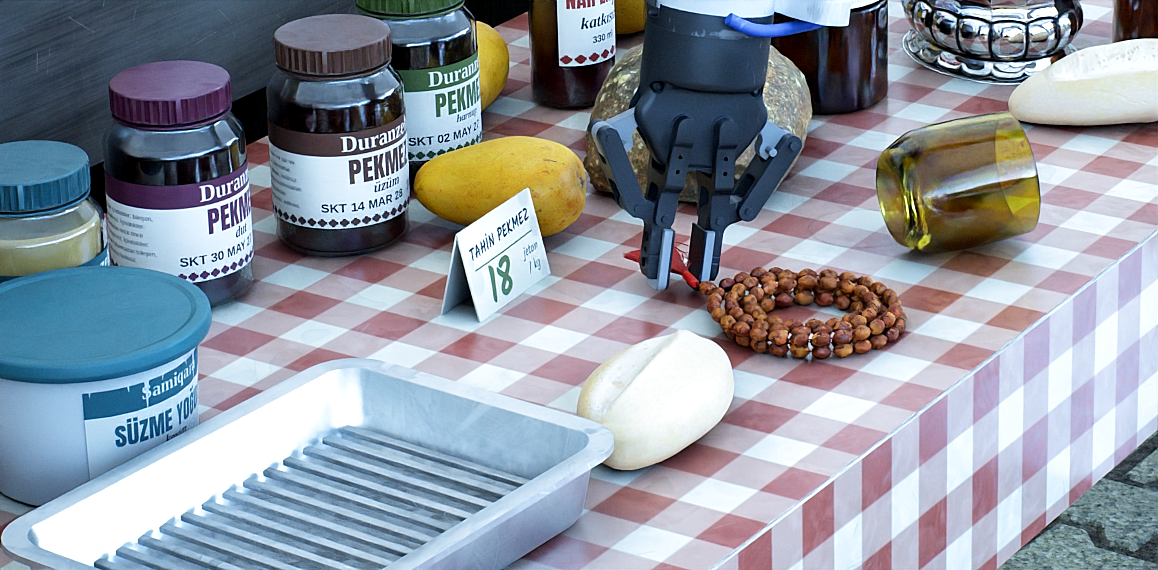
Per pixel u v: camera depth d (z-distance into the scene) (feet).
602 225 7.205
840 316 6.725
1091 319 6.894
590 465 5.784
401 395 6.126
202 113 6.700
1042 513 6.840
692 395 6.105
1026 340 6.644
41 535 5.598
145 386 5.923
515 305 6.808
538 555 5.783
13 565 5.773
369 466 6.000
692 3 6.610
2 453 5.973
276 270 7.002
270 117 7.121
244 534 5.757
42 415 5.893
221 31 7.692
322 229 7.037
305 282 6.939
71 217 6.375
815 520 6.012
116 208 6.759
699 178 6.835
